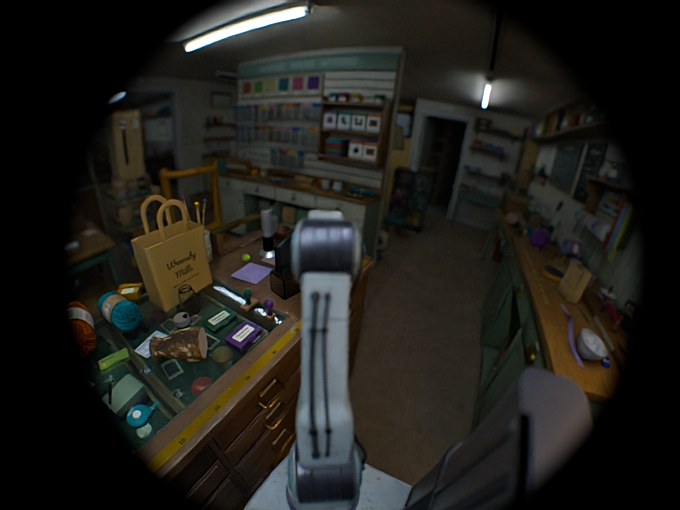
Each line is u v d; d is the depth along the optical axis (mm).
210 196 4073
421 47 1809
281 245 867
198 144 3875
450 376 1662
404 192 4066
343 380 300
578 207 1798
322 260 302
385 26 1495
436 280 2849
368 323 2097
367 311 2237
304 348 297
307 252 298
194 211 4041
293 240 315
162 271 628
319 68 2228
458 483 236
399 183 4031
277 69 2412
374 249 2862
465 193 4314
